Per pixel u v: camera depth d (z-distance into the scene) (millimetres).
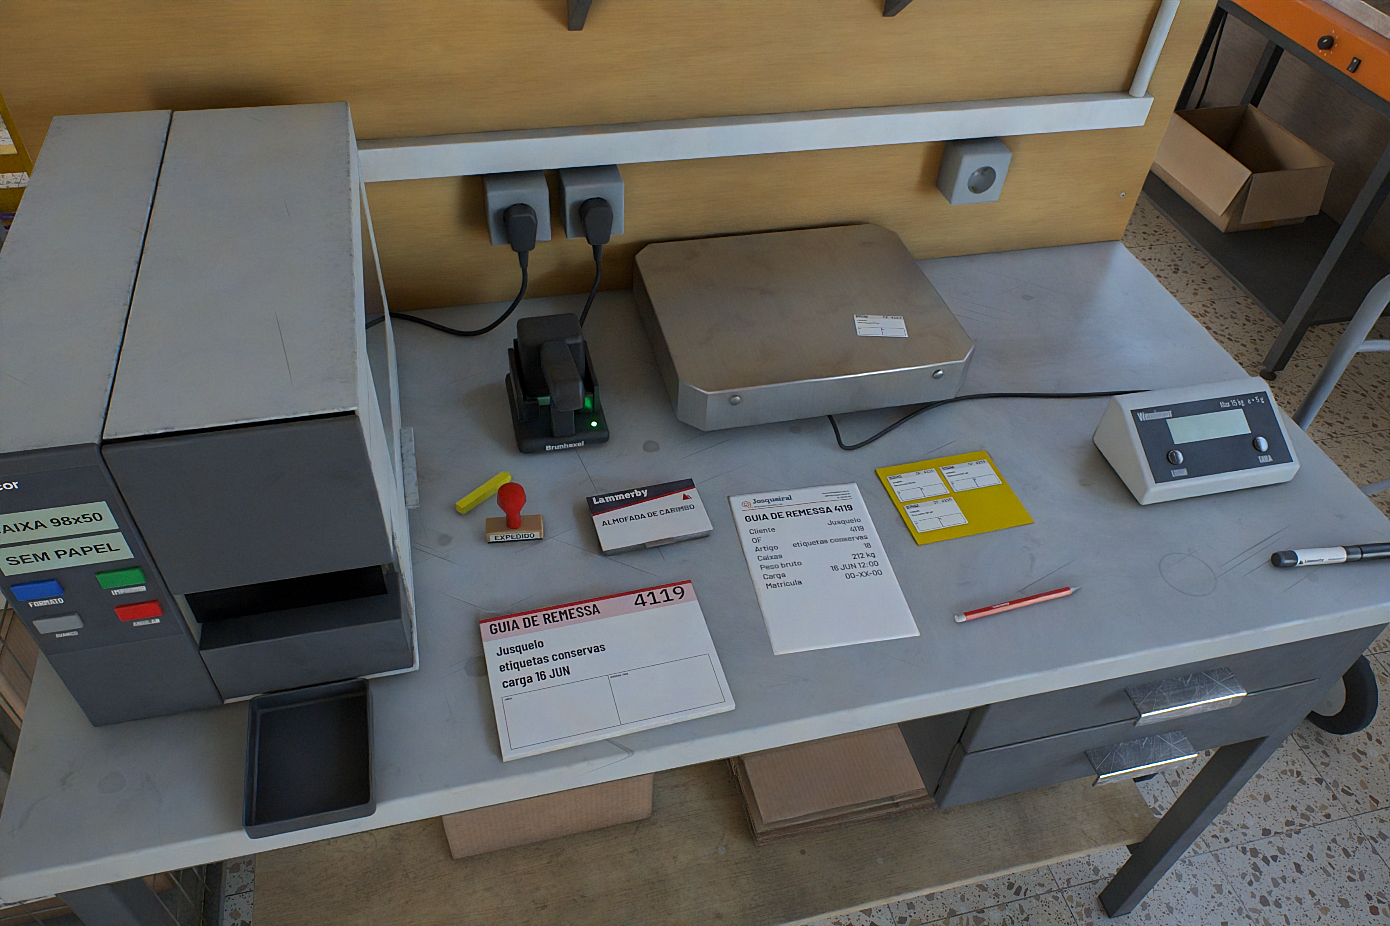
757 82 1214
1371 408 2724
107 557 735
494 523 1049
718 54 1178
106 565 741
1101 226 1510
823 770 1570
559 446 1142
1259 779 1919
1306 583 1076
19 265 802
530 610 994
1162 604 1044
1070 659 989
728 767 1620
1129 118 1355
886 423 1217
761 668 962
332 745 879
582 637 965
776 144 1250
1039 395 1264
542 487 1111
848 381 1155
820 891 1500
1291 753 1963
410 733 893
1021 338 1352
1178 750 1181
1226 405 1170
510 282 1324
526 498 1098
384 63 1092
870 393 1178
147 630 798
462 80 1126
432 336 1284
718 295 1243
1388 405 2737
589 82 1163
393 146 1137
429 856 1504
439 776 866
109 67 1029
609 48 1141
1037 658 988
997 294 1421
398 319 1305
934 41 1234
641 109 1202
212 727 886
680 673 943
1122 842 1584
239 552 765
